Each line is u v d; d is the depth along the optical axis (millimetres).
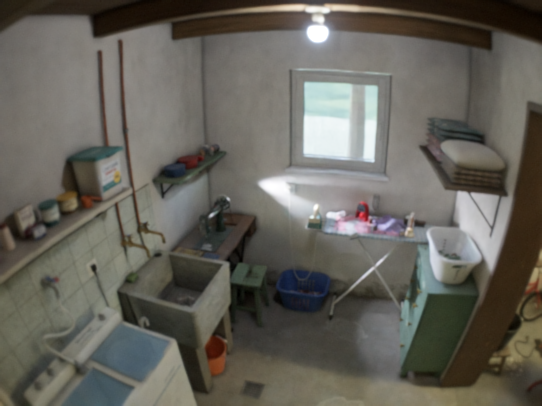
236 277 2675
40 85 1132
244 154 2853
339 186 2740
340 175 2661
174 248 2493
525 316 2364
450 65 2124
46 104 1195
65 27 1180
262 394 2049
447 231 2097
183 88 2409
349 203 2771
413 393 1937
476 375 1815
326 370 2251
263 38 2433
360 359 2331
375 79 2387
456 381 1876
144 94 1948
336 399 1982
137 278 1957
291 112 2704
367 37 2229
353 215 2749
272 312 2912
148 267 2080
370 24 1774
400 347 2270
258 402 1980
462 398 1785
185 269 2256
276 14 1894
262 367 2298
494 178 1522
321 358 2372
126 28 1333
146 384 1214
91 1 1063
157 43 1969
